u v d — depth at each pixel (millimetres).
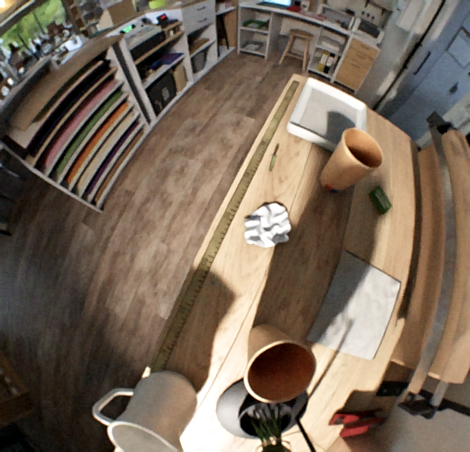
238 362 293
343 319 312
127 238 1250
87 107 783
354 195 383
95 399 875
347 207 374
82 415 783
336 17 1167
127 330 1081
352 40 1119
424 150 358
